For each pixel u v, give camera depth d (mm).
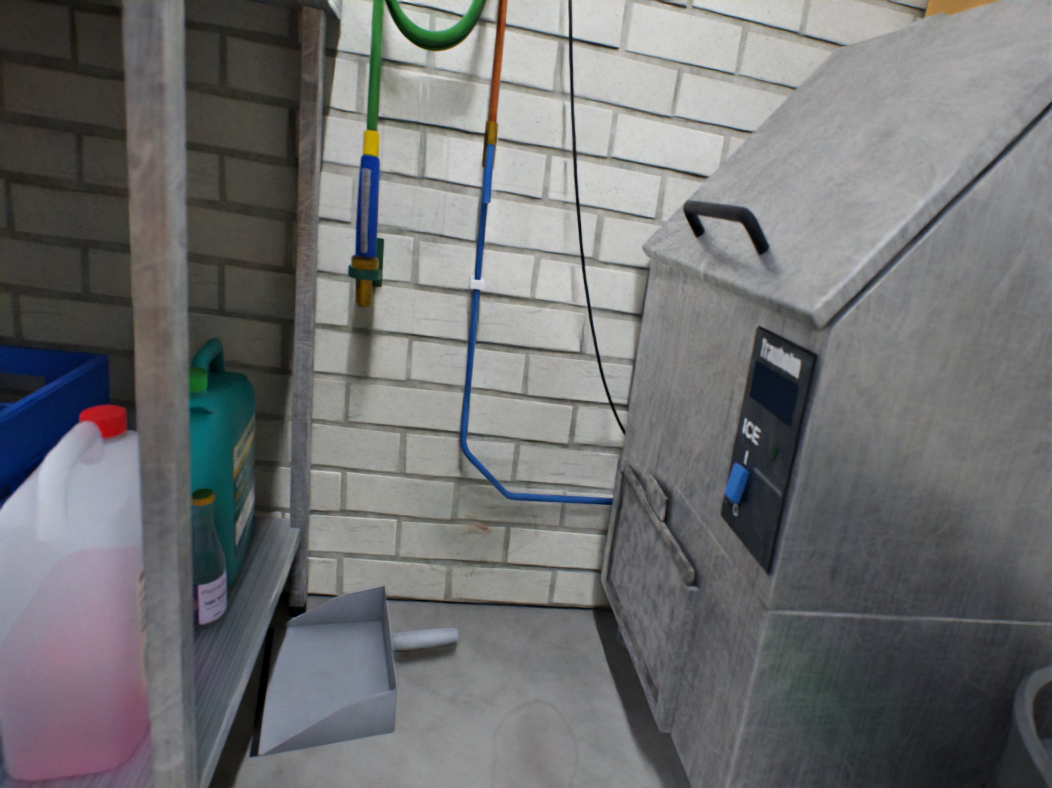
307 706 897
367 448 1073
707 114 1023
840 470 591
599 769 882
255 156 937
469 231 1010
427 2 919
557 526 1172
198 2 873
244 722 857
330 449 1063
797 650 637
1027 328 584
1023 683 591
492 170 920
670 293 935
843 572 621
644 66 988
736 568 687
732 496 674
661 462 922
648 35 979
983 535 638
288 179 948
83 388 825
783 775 678
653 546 907
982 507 629
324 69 919
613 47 978
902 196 567
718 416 754
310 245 918
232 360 1001
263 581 886
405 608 1136
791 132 877
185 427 470
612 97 993
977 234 551
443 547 1142
